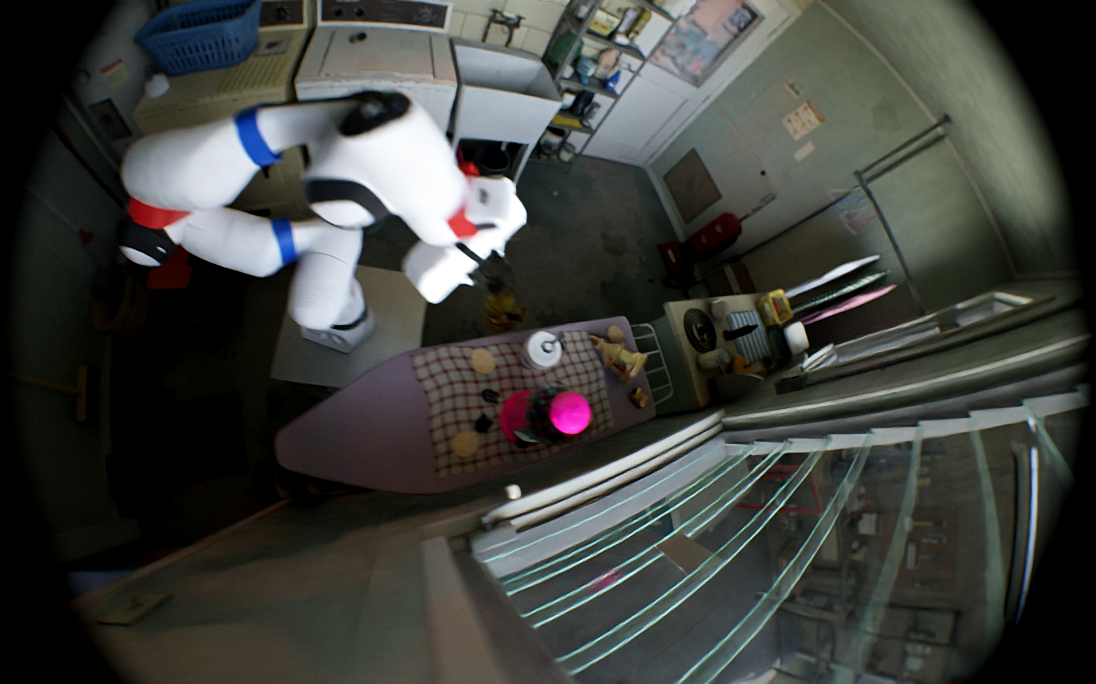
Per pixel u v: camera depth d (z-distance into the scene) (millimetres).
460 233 344
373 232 1682
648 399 1001
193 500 902
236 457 1068
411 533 548
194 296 843
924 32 385
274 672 141
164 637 131
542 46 1522
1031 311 271
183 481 903
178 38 419
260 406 1194
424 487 685
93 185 603
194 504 899
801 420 616
